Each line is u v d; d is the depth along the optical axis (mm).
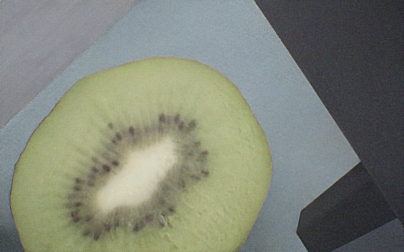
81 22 374
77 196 189
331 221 91
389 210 74
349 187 82
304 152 240
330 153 239
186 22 289
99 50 281
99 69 274
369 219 80
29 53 349
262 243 217
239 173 188
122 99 195
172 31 286
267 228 220
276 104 255
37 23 348
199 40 281
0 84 340
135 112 194
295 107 254
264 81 263
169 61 197
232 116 192
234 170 188
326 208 91
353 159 236
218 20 288
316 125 247
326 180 231
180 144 191
